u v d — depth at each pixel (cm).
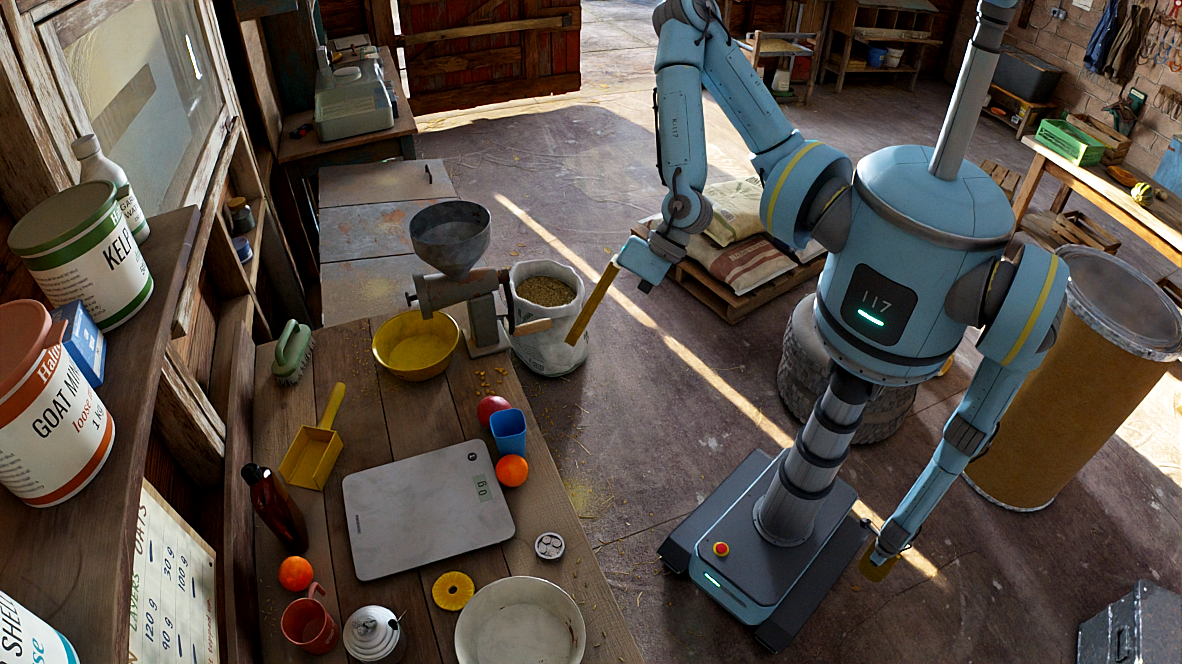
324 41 310.0
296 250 265.0
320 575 90.8
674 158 90.4
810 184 98.1
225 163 135.6
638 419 227.5
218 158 134.5
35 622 24.4
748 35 430.0
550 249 309.6
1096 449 165.9
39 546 32.0
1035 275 77.0
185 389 87.4
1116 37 377.8
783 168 101.1
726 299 263.6
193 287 98.3
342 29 356.7
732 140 421.3
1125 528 183.0
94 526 34.0
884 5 462.6
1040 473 177.7
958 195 83.8
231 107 154.2
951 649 156.8
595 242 315.2
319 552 94.0
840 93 522.6
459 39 408.2
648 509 198.3
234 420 103.4
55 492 34.1
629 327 266.1
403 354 129.9
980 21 69.4
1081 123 271.4
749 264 267.3
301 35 226.5
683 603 173.2
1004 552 181.0
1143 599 128.4
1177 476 199.3
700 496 202.3
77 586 30.4
